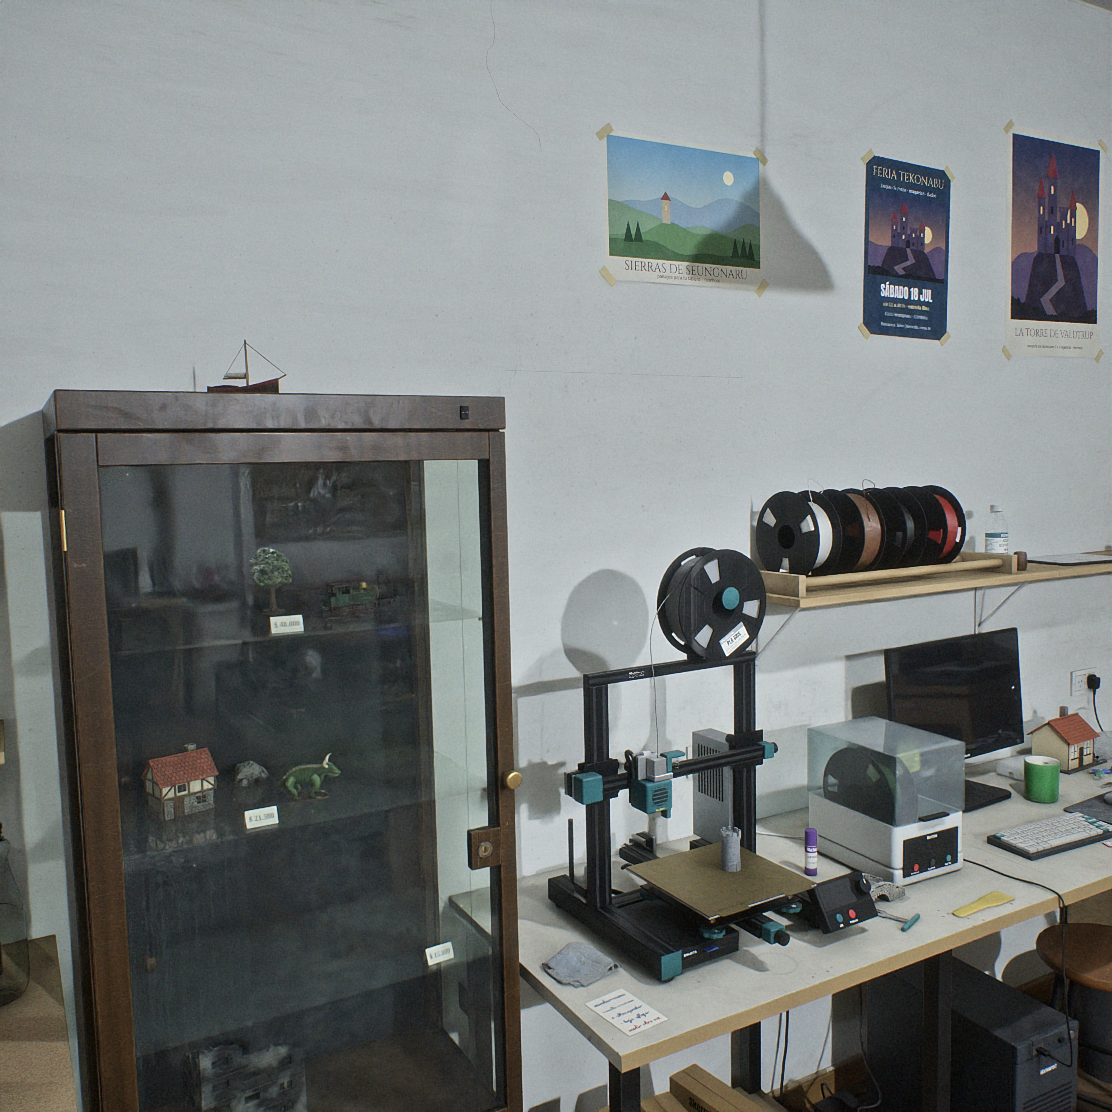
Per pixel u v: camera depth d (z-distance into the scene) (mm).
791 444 2297
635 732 2137
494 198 1890
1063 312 2746
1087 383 2824
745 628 1792
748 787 1920
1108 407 2880
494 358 1913
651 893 1752
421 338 1838
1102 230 2809
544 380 1970
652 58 2041
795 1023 2431
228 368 1674
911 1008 2239
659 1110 1917
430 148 1821
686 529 2166
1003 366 2642
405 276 1815
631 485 2088
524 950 1715
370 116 1763
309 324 1735
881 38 2348
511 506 1953
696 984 1590
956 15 2465
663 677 2163
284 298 1711
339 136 1738
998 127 2568
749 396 2227
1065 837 2119
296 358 1728
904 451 2481
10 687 1547
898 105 2390
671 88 2069
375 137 1770
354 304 1772
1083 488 2849
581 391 2013
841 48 2289
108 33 1551
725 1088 1979
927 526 2298
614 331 2041
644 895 1764
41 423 1543
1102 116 2775
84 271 1558
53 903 1598
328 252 1743
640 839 1993
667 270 2092
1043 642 2807
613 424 2056
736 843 1752
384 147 1779
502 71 1880
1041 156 2658
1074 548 2847
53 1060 1251
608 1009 1521
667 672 1801
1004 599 2710
